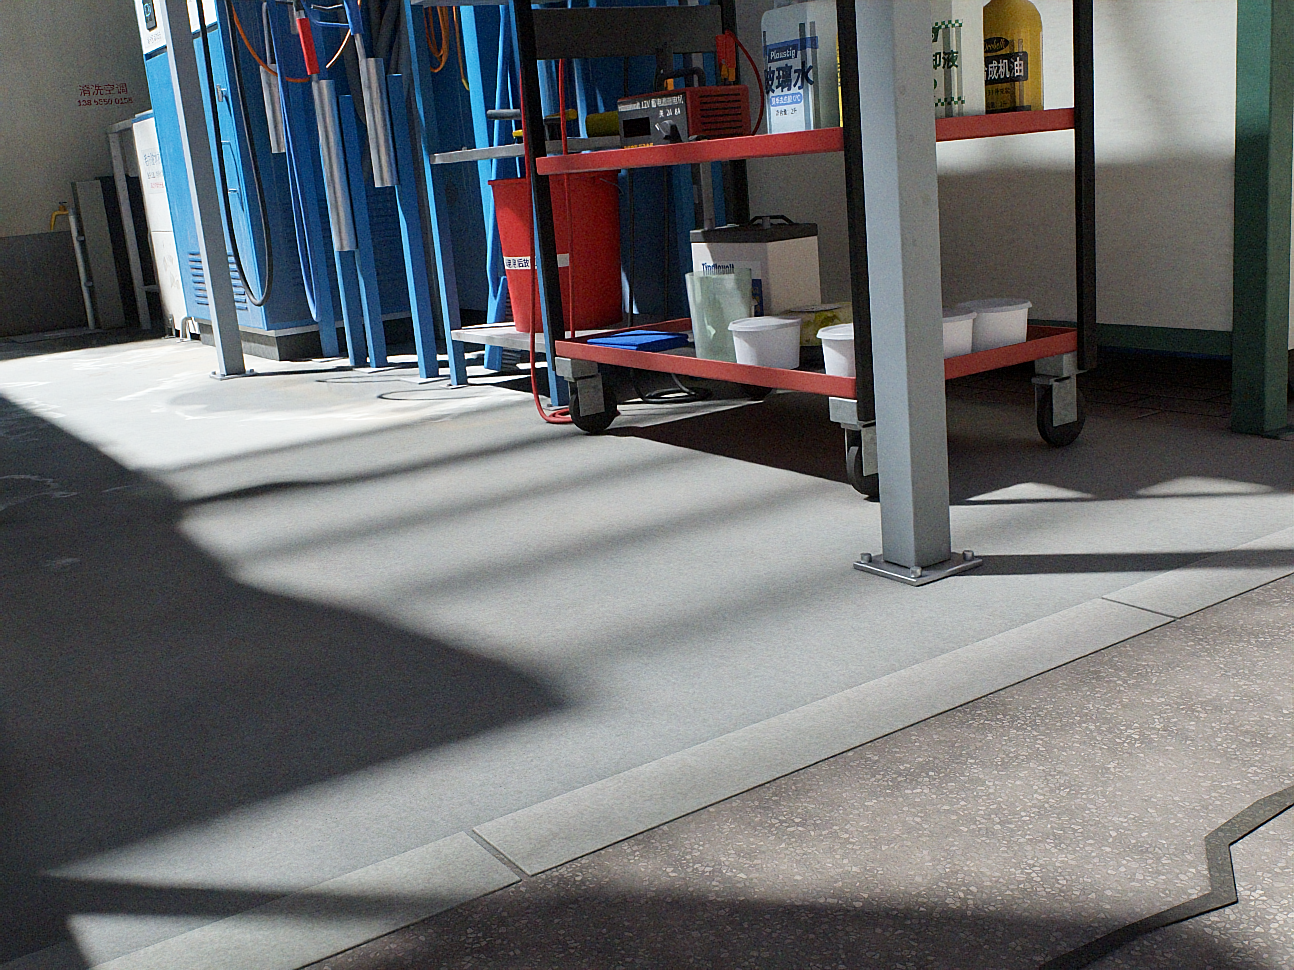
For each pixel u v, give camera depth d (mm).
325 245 4173
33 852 1118
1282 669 1255
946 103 1971
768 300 2546
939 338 1569
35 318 5955
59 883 1063
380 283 4293
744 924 922
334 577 1825
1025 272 2483
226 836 1116
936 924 901
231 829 1127
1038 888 933
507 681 1398
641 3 3138
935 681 1293
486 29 3614
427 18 4063
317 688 1426
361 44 3300
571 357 2554
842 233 2875
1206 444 2116
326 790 1184
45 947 972
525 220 3053
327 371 3861
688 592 1629
